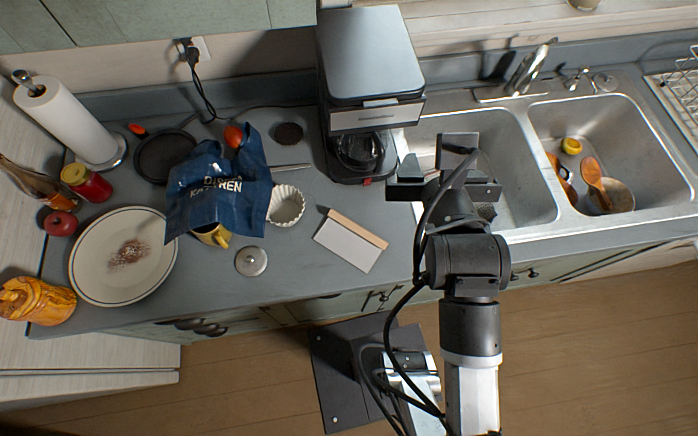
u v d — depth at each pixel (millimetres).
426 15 888
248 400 1522
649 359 1612
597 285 1757
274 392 1537
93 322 779
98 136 883
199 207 787
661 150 1008
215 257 846
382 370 560
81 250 830
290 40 891
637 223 895
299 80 989
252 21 495
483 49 1019
